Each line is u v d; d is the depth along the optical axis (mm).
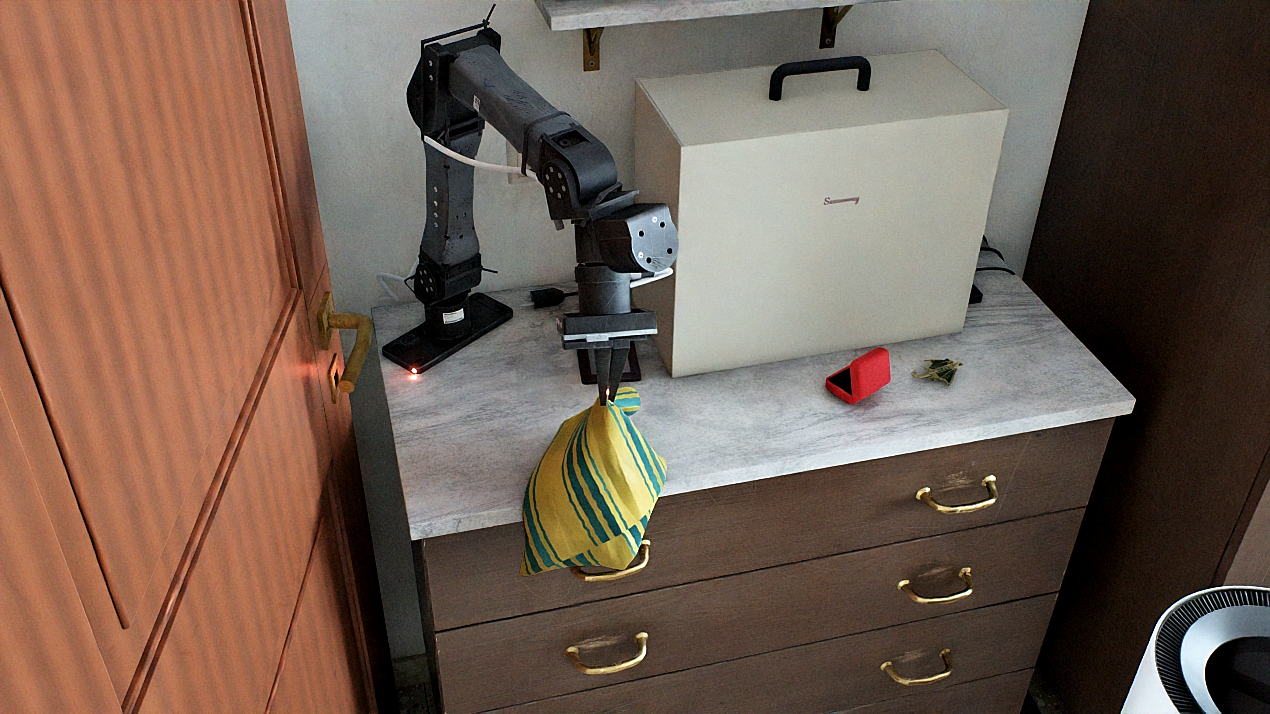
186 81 981
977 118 1515
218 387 1067
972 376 1642
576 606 1573
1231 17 1517
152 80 911
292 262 1300
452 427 1541
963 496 1647
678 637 1663
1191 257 1654
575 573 1493
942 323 1704
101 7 821
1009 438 1602
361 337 1377
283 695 1283
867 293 1634
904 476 1592
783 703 1818
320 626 1439
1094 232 1858
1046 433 1616
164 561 958
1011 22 1776
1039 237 2006
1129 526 1881
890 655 1819
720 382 1623
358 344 1368
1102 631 1996
